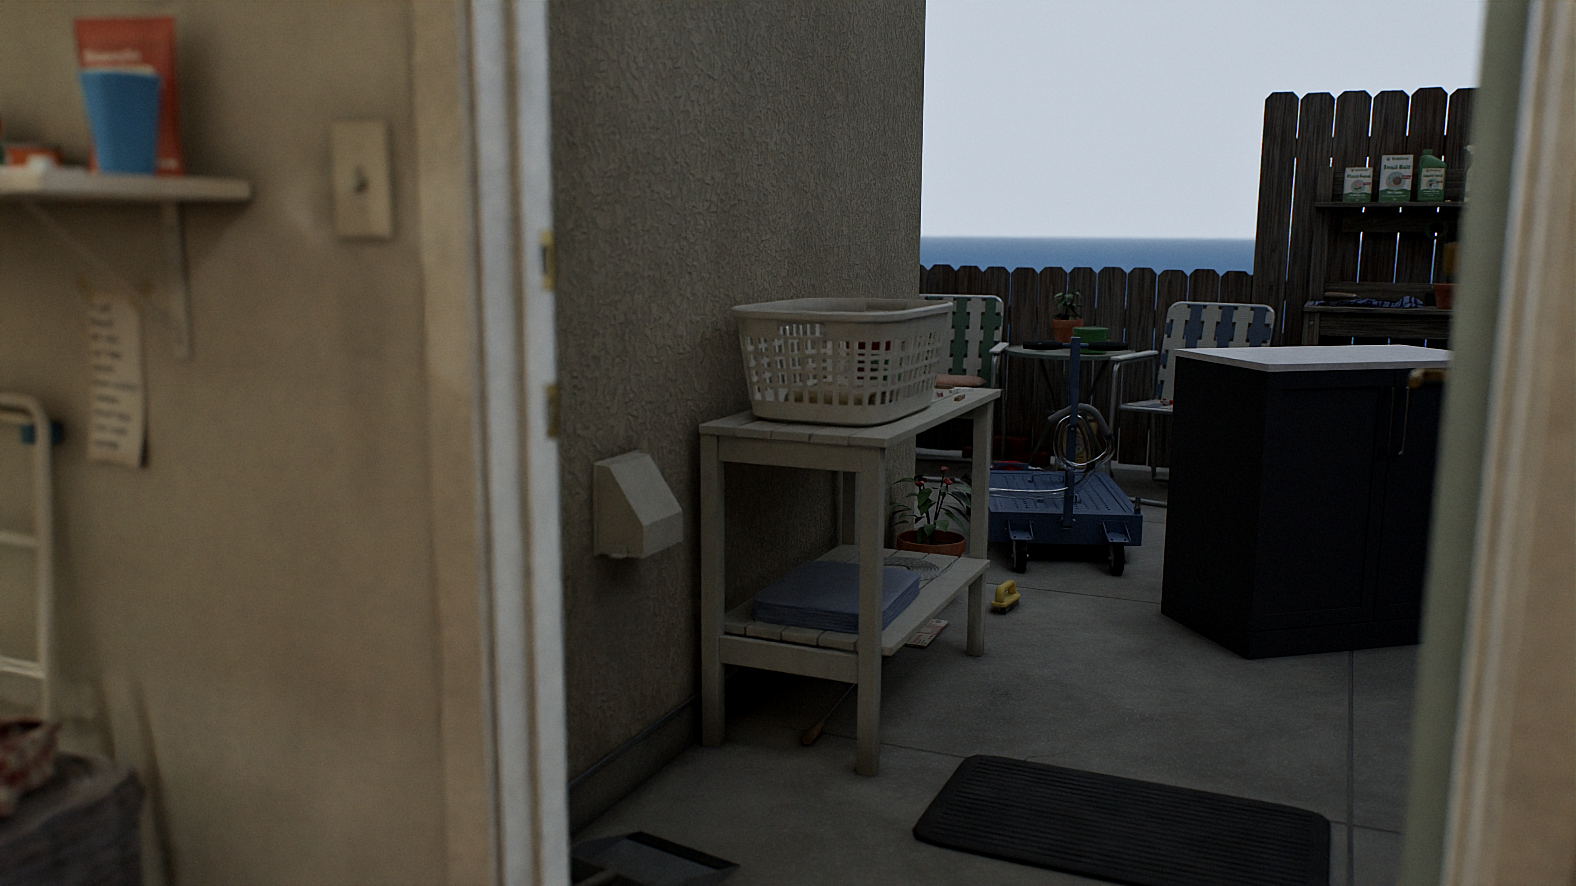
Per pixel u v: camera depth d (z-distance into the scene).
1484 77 0.987
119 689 1.544
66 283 1.469
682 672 2.816
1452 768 1.073
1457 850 1.009
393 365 1.296
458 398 1.252
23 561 1.578
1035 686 3.265
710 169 2.759
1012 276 6.380
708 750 2.848
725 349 2.892
